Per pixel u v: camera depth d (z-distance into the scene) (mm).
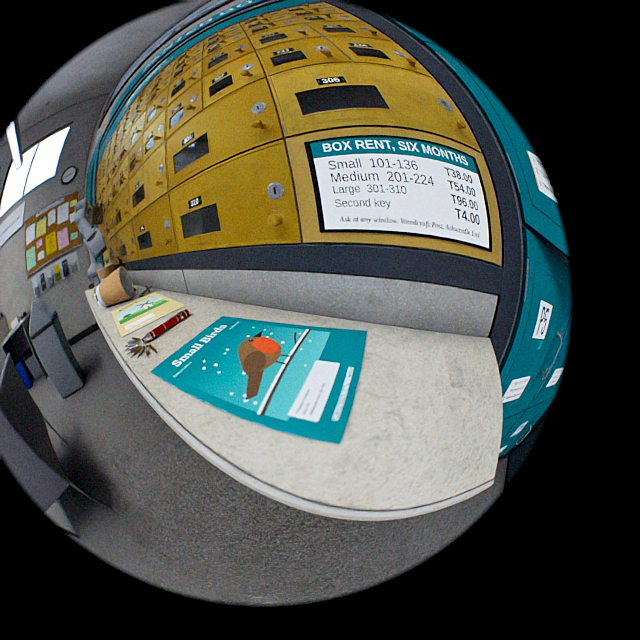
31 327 590
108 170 639
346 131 157
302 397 153
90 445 521
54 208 1173
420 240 166
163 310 385
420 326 196
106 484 300
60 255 1493
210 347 243
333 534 193
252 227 293
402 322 211
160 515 269
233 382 182
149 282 604
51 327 804
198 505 395
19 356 627
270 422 134
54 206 1159
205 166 294
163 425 831
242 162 254
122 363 224
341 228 218
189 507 373
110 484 319
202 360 220
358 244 218
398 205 165
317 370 180
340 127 160
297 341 230
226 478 556
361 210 194
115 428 737
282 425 130
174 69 181
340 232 222
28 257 909
